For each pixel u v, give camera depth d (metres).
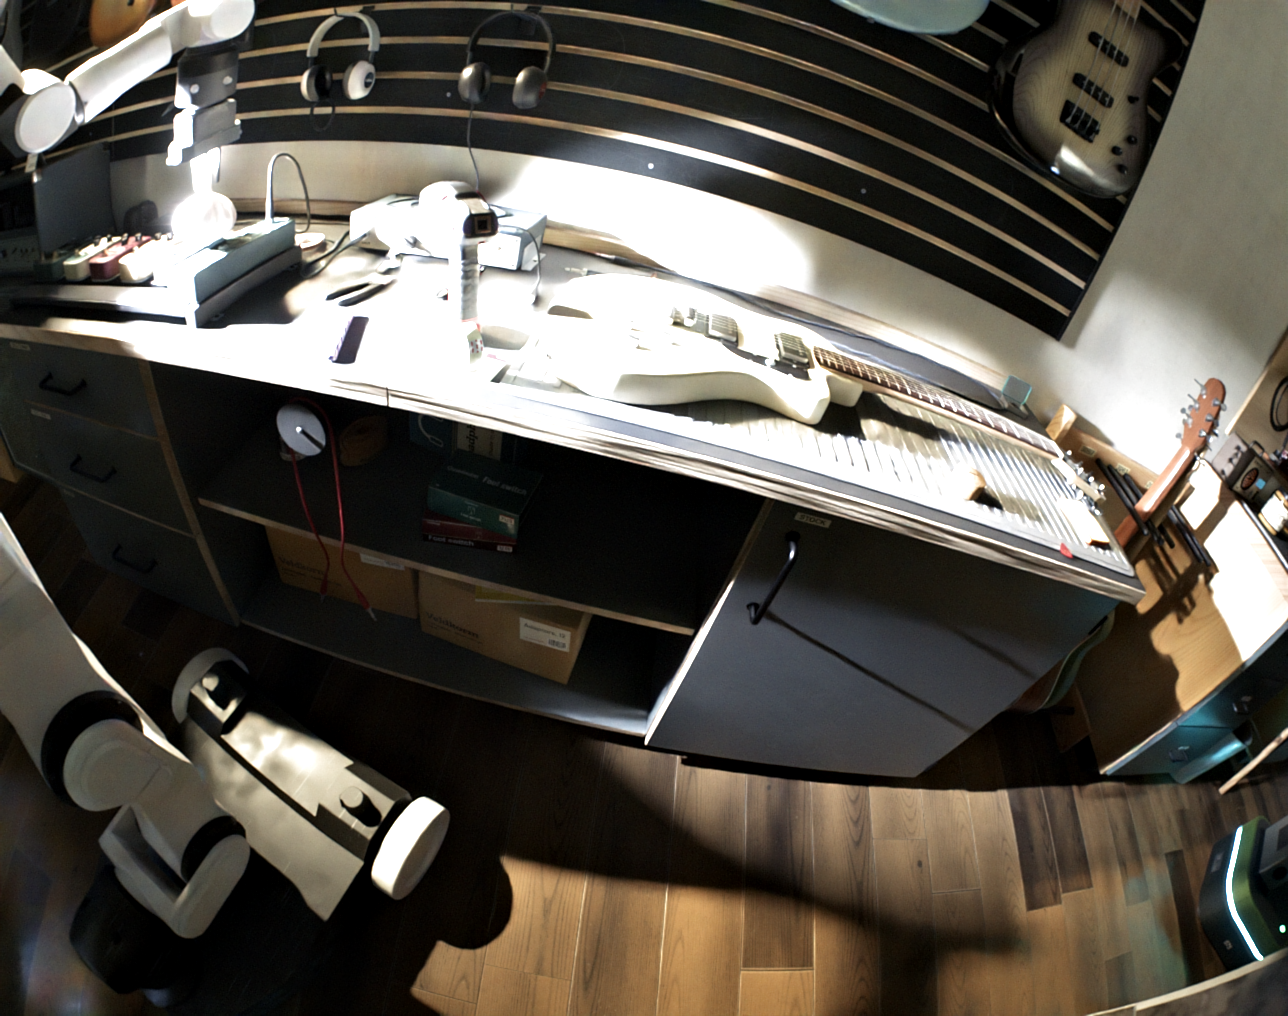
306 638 1.036
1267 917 0.745
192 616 1.041
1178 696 1.103
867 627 0.812
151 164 0.775
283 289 0.665
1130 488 1.225
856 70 0.722
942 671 0.885
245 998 0.467
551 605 1.044
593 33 0.710
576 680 1.169
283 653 1.078
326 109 0.780
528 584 0.878
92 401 0.593
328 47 0.673
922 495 0.667
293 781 0.744
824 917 0.984
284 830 0.697
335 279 0.715
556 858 0.966
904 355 1.050
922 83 0.717
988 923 1.006
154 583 0.937
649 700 1.179
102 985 0.390
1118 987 0.850
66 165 0.501
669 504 1.099
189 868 0.476
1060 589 0.732
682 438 0.617
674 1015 0.783
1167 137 0.646
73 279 0.513
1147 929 0.986
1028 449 0.795
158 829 0.428
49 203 0.506
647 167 0.892
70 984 0.338
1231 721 1.096
